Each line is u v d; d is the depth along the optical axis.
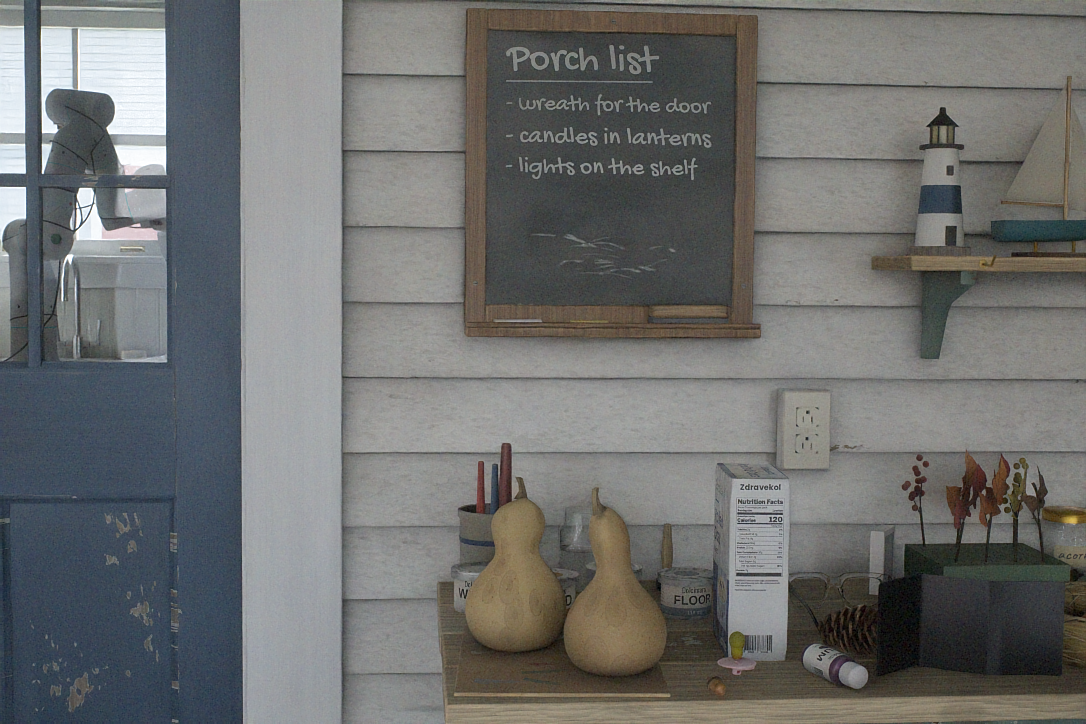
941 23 2.230
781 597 1.748
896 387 2.263
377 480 2.201
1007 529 2.293
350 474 2.198
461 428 2.202
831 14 2.216
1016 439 2.274
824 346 2.242
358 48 2.151
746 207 2.188
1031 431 2.277
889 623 1.691
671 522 2.233
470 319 2.165
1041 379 2.270
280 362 2.153
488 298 2.173
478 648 1.785
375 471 2.201
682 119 2.179
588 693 1.602
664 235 2.189
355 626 2.213
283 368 2.154
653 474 2.237
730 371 2.226
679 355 2.222
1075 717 1.628
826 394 2.202
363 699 2.222
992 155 2.238
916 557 2.157
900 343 2.253
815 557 2.265
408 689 2.228
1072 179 2.166
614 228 2.182
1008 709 1.621
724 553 1.780
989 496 2.084
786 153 2.210
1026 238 2.140
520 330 2.117
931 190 2.115
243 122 2.137
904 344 2.253
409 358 2.186
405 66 2.155
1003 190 2.252
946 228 2.103
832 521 2.255
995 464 2.284
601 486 2.229
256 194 2.134
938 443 2.263
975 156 2.236
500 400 2.210
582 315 2.178
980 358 2.262
